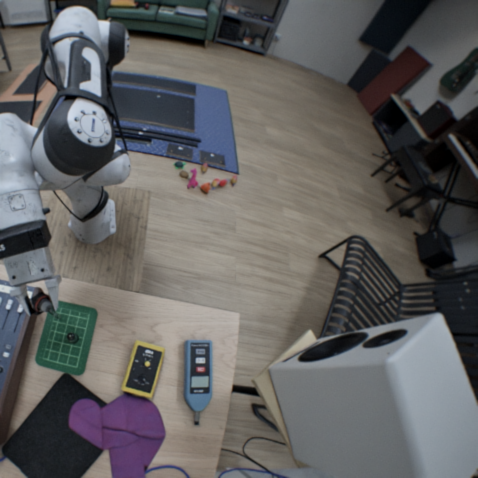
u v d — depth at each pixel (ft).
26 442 1.697
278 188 5.632
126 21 8.213
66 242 3.037
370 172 6.094
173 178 5.680
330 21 6.417
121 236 3.050
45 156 1.000
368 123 7.307
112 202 3.190
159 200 5.454
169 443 1.733
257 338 4.384
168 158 5.916
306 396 1.285
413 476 0.552
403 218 5.432
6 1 8.644
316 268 4.850
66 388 1.862
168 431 1.767
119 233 3.064
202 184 5.379
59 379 1.906
